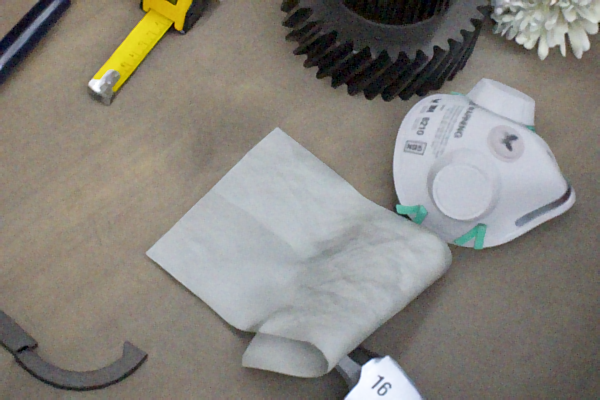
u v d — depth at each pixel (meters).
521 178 1.000
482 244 1.014
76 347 0.961
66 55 1.069
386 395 0.936
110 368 0.950
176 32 1.087
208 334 0.973
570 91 1.092
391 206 1.032
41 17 1.049
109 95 1.043
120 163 1.030
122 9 1.093
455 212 0.994
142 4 1.086
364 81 1.056
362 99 1.073
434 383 0.970
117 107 1.052
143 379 0.954
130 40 1.069
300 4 1.047
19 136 1.033
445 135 1.009
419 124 1.023
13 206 1.006
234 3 1.104
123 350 0.963
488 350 0.985
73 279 0.984
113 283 0.985
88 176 1.023
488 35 1.110
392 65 1.047
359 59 1.045
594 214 1.043
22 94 1.050
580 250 1.028
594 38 1.118
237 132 1.050
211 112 1.056
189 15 1.073
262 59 1.082
